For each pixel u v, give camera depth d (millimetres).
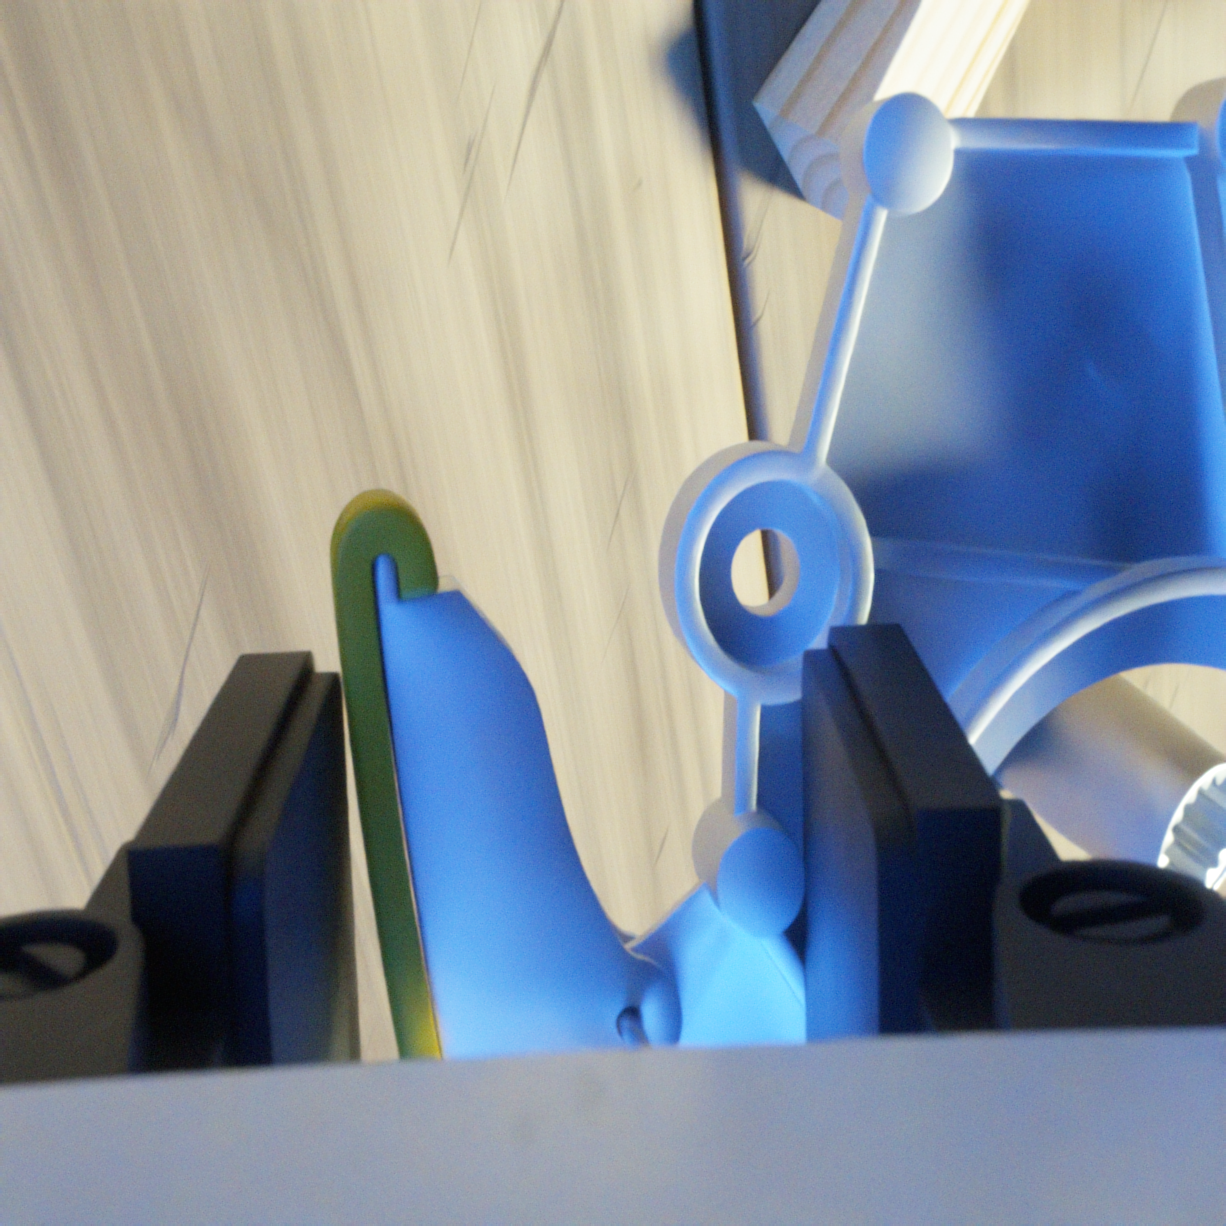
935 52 318
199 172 271
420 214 294
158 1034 106
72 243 264
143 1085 70
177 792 114
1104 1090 65
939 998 106
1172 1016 89
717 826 150
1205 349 154
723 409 345
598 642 346
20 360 265
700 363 338
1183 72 388
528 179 304
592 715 351
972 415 151
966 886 107
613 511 338
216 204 274
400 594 139
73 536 278
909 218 149
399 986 142
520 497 324
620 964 146
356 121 283
